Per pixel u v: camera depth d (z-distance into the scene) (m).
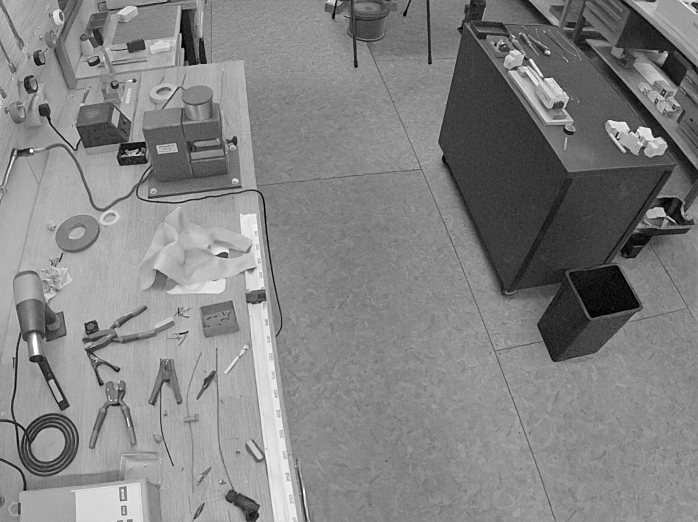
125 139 1.648
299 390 2.129
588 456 1.989
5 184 1.282
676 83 3.703
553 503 1.866
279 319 2.336
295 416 2.057
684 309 2.481
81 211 1.498
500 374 2.219
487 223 2.461
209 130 1.453
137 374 1.188
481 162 2.434
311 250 2.592
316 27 4.013
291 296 2.416
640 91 3.375
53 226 1.431
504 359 2.266
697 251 2.746
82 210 1.501
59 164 1.624
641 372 2.244
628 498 1.872
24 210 1.438
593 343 2.174
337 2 4.164
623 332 2.379
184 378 1.192
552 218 1.930
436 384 2.178
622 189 1.882
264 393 1.179
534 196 1.987
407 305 2.420
